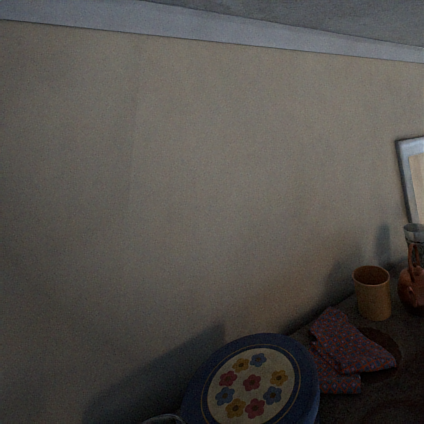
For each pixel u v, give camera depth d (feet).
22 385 1.370
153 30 2.185
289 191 2.521
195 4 2.181
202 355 1.821
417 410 1.504
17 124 1.611
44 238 1.550
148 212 1.861
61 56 1.817
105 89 1.909
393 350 1.894
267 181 2.422
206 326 1.877
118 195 1.793
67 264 1.574
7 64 1.656
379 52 3.879
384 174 3.325
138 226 1.810
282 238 2.360
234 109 2.425
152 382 1.646
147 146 1.963
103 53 1.961
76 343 1.512
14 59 1.680
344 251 2.692
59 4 1.821
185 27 2.316
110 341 1.590
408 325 2.103
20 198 1.538
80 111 1.797
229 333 1.944
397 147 3.573
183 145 2.103
